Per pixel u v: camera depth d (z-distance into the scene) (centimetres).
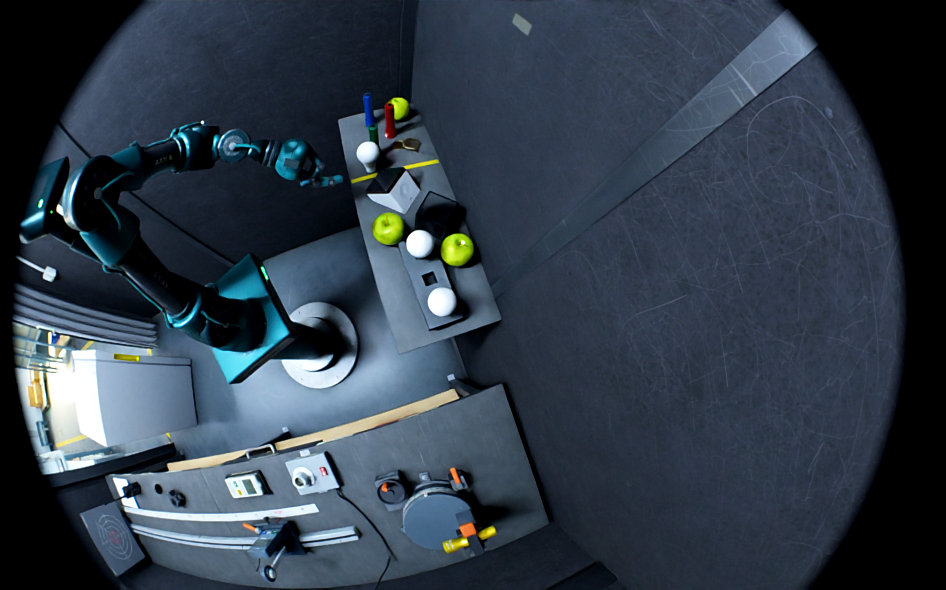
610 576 39.6
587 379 40.0
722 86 8.3
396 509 63.6
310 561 57.6
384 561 62.5
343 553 60.7
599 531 45.2
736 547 11.6
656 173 18.3
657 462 26.9
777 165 7.5
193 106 37.3
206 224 87.5
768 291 11.4
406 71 65.4
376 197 65.8
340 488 65.4
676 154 15.5
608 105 19.4
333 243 155.8
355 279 154.8
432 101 61.4
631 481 32.9
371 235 66.8
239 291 68.7
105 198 11.7
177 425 98.0
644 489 29.8
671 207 18.4
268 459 62.7
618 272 27.8
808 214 6.4
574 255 34.6
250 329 61.4
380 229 60.8
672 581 20.9
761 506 10.3
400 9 41.7
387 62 60.1
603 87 18.6
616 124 19.8
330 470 63.4
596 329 34.8
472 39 32.6
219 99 42.0
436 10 36.3
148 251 25.7
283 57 42.3
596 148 23.7
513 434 76.4
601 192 25.7
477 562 65.2
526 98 29.8
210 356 129.9
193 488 53.0
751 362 13.8
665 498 25.4
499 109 36.7
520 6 19.8
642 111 16.4
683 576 18.8
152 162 19.9
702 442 19.6
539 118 29.6
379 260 66.1
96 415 37.2
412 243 56.5
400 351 63.5
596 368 37.0
